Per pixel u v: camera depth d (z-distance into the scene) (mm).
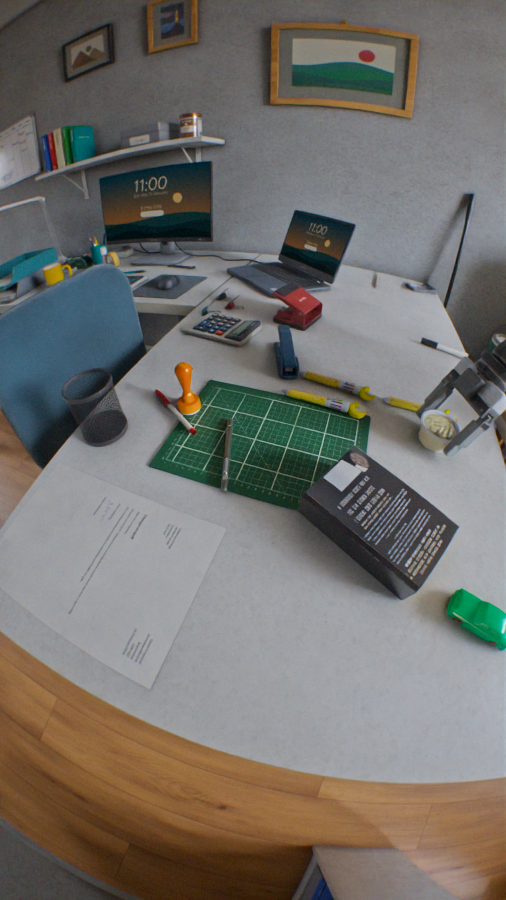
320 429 493
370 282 1004
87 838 412
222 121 789
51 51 430
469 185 720
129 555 356
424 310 867
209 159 932
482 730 209
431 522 333
